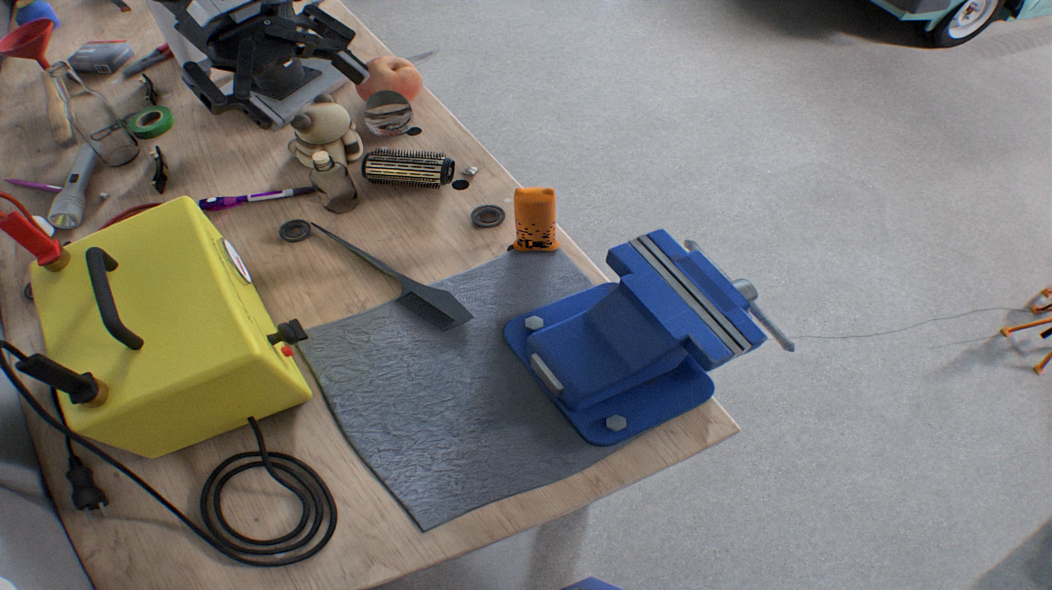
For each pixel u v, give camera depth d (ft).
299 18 1.704
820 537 4.262
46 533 1.566
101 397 1.418
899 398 4.863
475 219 2.317
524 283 2.195
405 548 1.719
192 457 1.850
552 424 1.928
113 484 1.782
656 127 6.459
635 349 1.772
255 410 1.810
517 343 2.029
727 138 6.393
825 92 6.872
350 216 2.350
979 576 3.948
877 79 7.077
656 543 4.293
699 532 4.330
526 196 1.963
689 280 1.739
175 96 2.771
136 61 2.967
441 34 7.366
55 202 2.249
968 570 3.991
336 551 1.707
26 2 2.962
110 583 1.589
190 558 1.665
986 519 4.225
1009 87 7.235
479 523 1.765
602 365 1.785
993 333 5.172
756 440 4.712
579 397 1.755
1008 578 3.900
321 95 2.269
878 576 4.046
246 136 2.593
